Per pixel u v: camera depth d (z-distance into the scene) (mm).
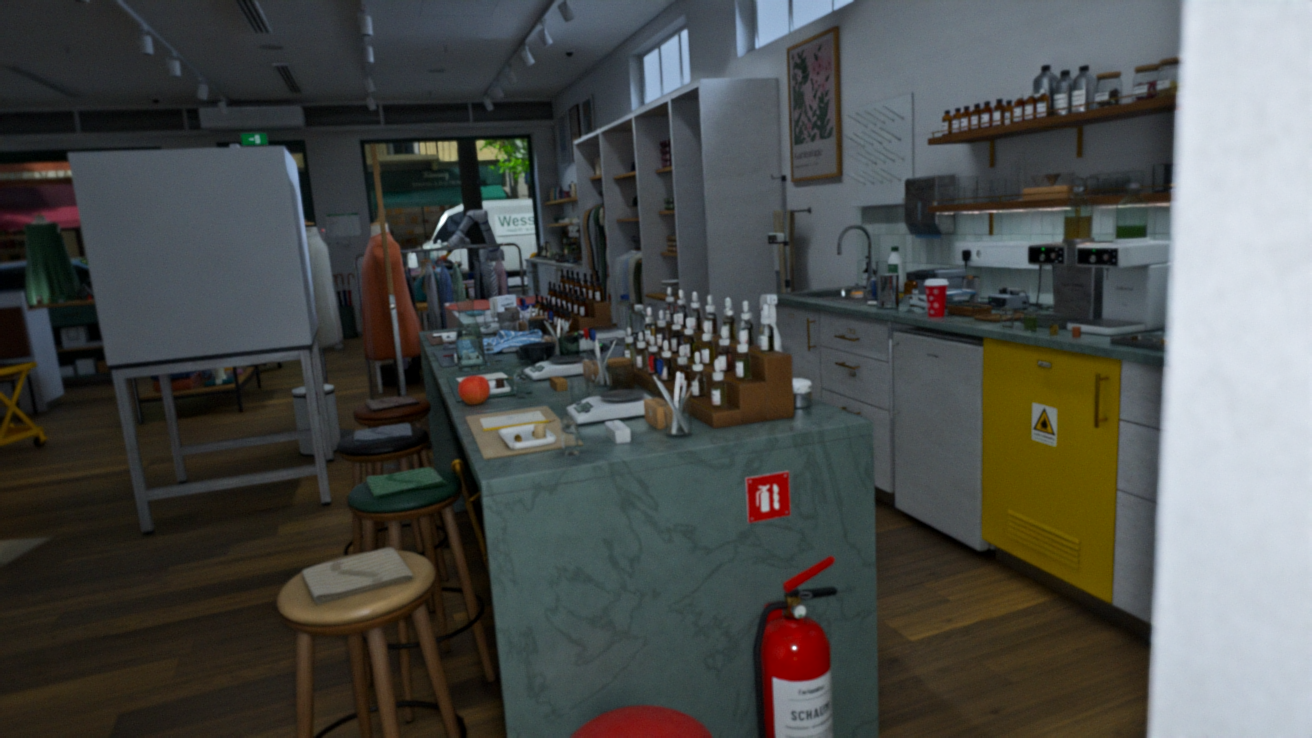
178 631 3060
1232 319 474
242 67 8603
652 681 1736
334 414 5483
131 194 3869
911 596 2957
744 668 1802
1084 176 3243
